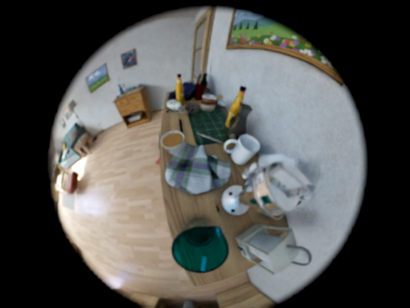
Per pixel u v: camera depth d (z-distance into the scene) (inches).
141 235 28.41
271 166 3.88
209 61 20.68
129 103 43.86
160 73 44.71
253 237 7.16
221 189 11.72
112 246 18.14
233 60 11.71
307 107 4.95
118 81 31.01
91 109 30.32
